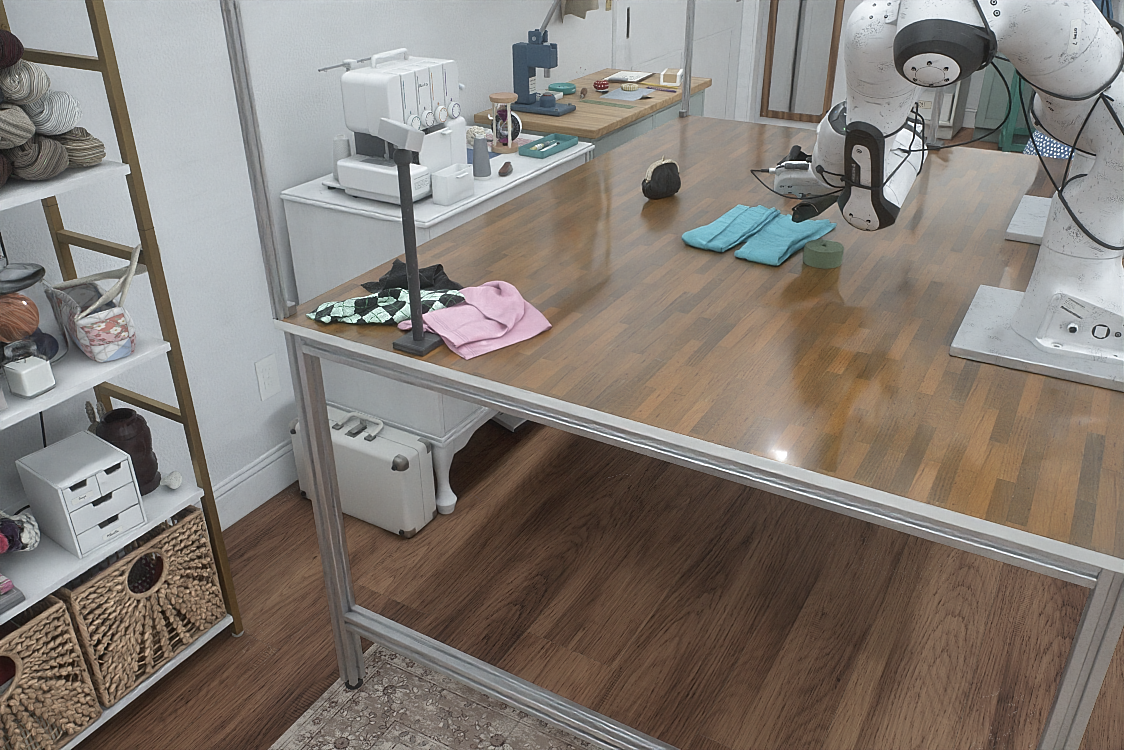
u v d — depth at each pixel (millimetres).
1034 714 1914
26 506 1878
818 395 1334
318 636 2127
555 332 1524
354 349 1508
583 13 3372
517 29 3115
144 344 1764
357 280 1726
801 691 1972
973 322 1502
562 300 1637
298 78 2347
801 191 1777
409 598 2236
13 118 1433
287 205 2346
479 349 1461
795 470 1178
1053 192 2156
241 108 1413
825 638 2108
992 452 1200
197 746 1861
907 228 1949
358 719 1911
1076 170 1863
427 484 2435
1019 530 1060
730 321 1555
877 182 1462
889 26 1247
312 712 1928
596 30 3564
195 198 2165
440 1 2745
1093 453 1196
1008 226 1955
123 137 1589
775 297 1641
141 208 1650
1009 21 1152
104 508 1747
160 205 2089
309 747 1851
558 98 3146
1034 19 1136
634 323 1551
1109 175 1291
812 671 2021
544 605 2210
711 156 2453
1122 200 1309
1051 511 1089
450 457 2451
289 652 2084
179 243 2157
